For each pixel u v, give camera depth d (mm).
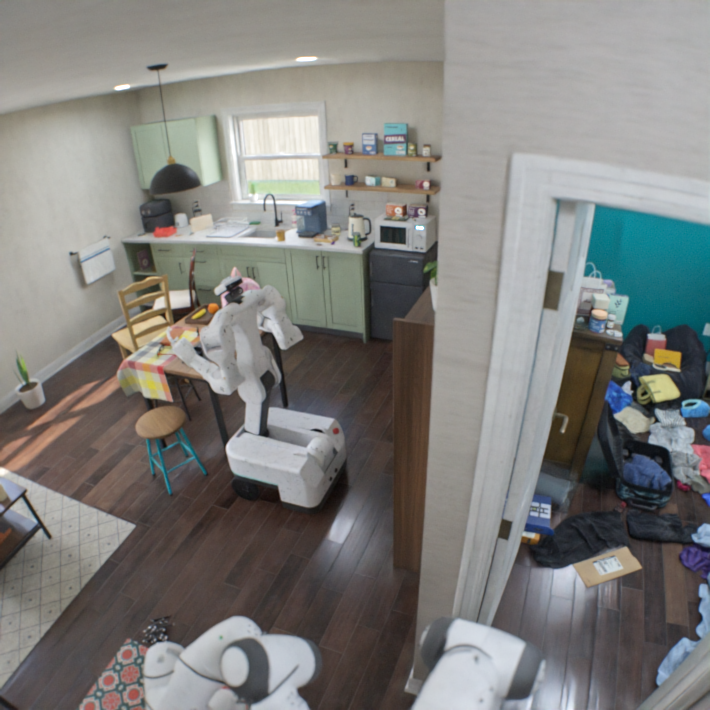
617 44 585
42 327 4093
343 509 2954
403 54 2787
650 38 562
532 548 2641
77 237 4218
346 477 3174
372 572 2589
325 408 3775
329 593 2484
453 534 1347
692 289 3821
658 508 2885
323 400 3860
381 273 4176
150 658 998
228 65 2851
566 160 709
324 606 2422
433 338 1726
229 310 2347
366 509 2952
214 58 2217
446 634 793
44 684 1976
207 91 4122
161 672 966
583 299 2609
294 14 1135
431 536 1383
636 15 549
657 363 3876
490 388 1015
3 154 3203
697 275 3736
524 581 2516
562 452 3010
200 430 3577
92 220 4332
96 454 3363
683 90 590
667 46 560
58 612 2306
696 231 3531
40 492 3031
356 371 4193
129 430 3587
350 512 2934
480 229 842
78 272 4346
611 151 687
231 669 780
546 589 2469
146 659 1006
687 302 3903
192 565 2611
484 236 848
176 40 1357
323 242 4209
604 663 2110
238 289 2416
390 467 3244
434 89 3579
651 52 574
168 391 2929
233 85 4022
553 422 2905
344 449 3097
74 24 796
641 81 606
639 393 3708
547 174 737
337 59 3142
